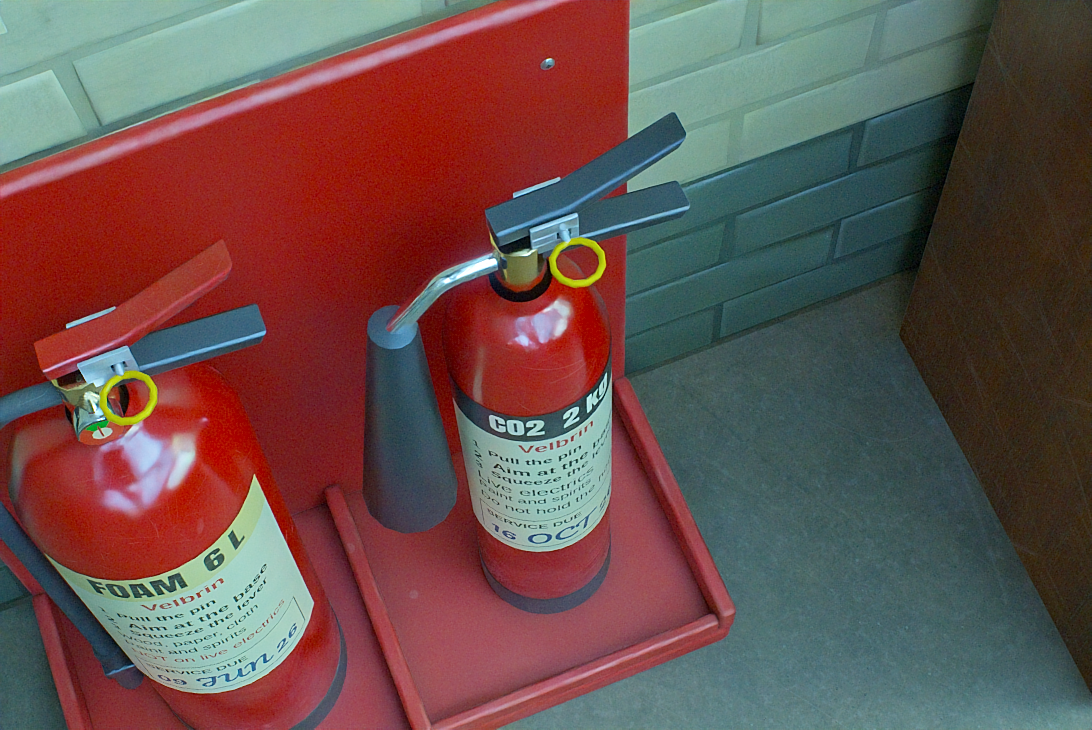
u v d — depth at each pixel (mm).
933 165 1493
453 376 1142
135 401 1025
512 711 1438
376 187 1147
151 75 1012
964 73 1379
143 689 1464
